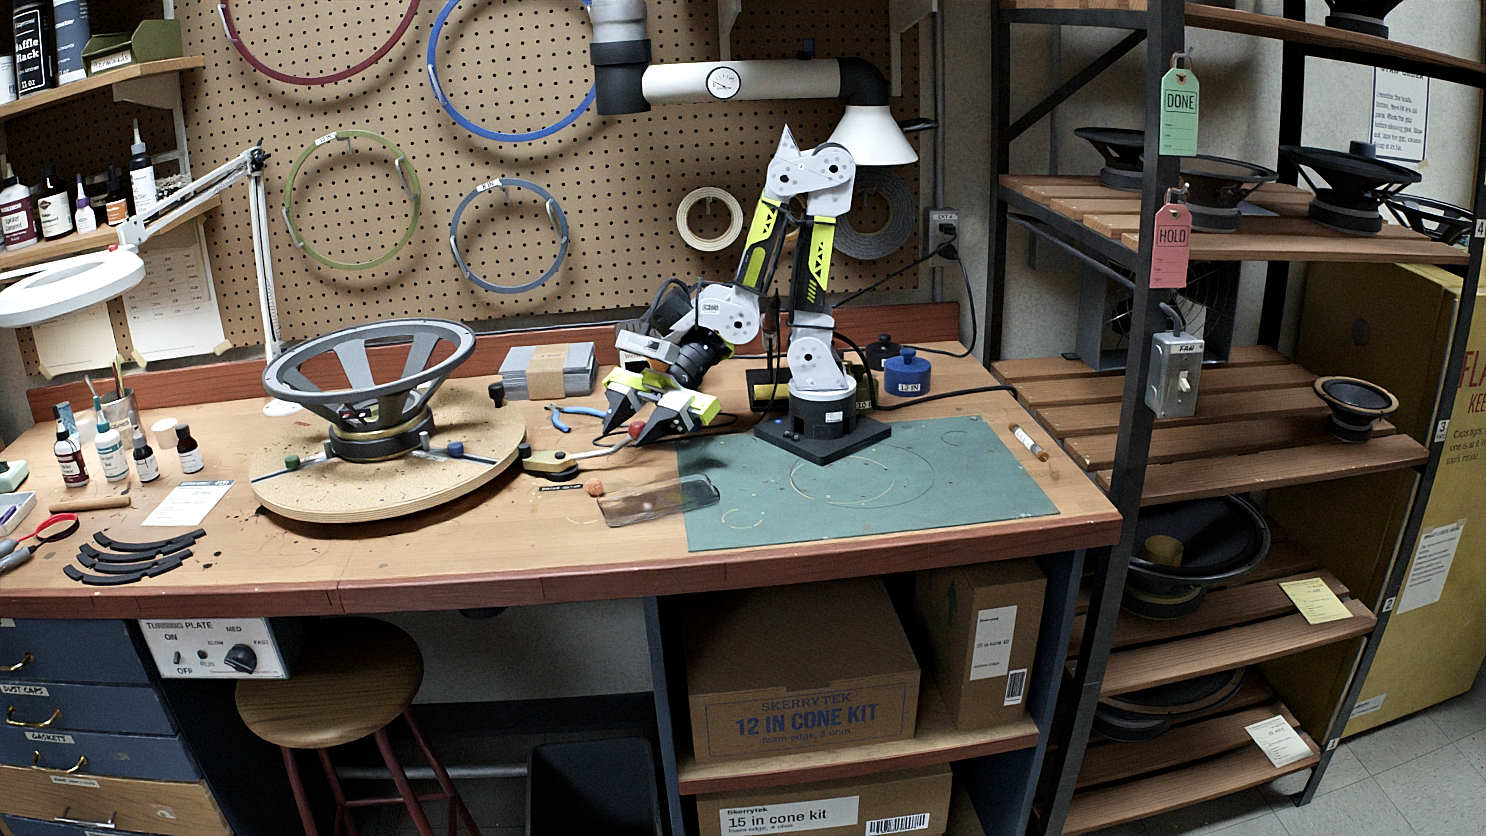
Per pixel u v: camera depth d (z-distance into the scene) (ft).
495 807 6.002
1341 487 5.588
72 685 3.559
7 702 3.567
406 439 4.047
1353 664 5.411
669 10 4.715
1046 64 5.117
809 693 4.175
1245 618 5.002
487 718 6.640
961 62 5.072
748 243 3.957
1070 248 4.353
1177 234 3.431
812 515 3.771
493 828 5.816
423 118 4.794
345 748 6.066
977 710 4.370
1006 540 3.617
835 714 4.250
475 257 5.166
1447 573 5.227
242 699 3.999
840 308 5.499
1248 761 5.336
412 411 4.092
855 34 4.876
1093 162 5.404
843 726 4.290
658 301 4.055
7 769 3.757
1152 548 5.295
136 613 3.321
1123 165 4.723
